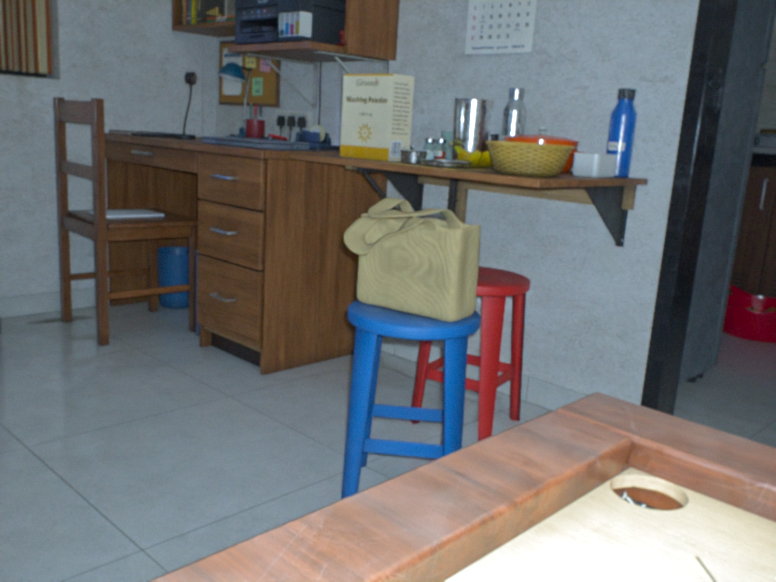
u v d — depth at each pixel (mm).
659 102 1981
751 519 406
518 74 2280
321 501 1670
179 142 2620
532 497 377
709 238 2435
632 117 1958
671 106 1960
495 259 2421
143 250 3286
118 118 3129
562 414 487
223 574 292
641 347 2098
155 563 1400
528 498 375
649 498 455
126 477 1722
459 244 1503
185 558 1421
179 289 2846
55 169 2983
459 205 2473
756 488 409
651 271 2051
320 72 2894
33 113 2881
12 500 1590
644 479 452
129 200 3192
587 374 2230
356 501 356
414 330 1503
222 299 2498
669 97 1961
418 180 2589
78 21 2935
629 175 2064
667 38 1947
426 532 333
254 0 2552
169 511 1587
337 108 2870
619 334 2141
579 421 476
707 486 429
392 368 2633
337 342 2696
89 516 1547
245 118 3298
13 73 2925
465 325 1547
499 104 2341
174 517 1564
